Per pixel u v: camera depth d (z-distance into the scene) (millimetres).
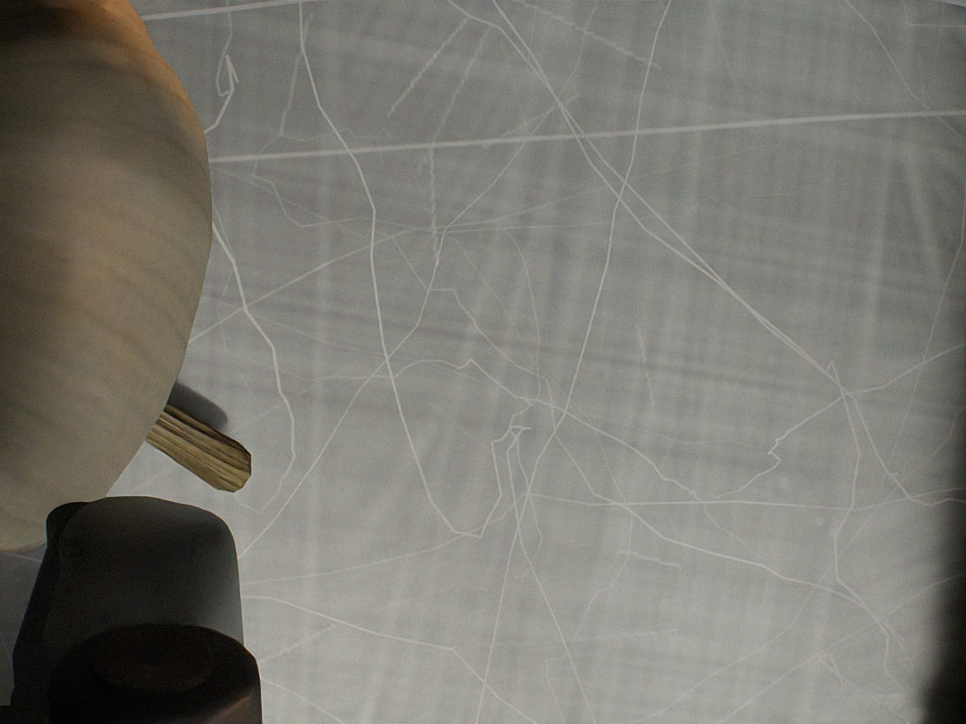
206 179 217
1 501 205
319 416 267
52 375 202
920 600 288
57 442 204
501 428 272
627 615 279
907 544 287
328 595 270
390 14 264
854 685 287
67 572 176
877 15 278
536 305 272
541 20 268
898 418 285
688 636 281
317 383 266
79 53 208
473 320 270
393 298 267
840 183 279
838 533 285
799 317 280
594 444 275
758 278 278
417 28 265
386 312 267
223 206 261
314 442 267
